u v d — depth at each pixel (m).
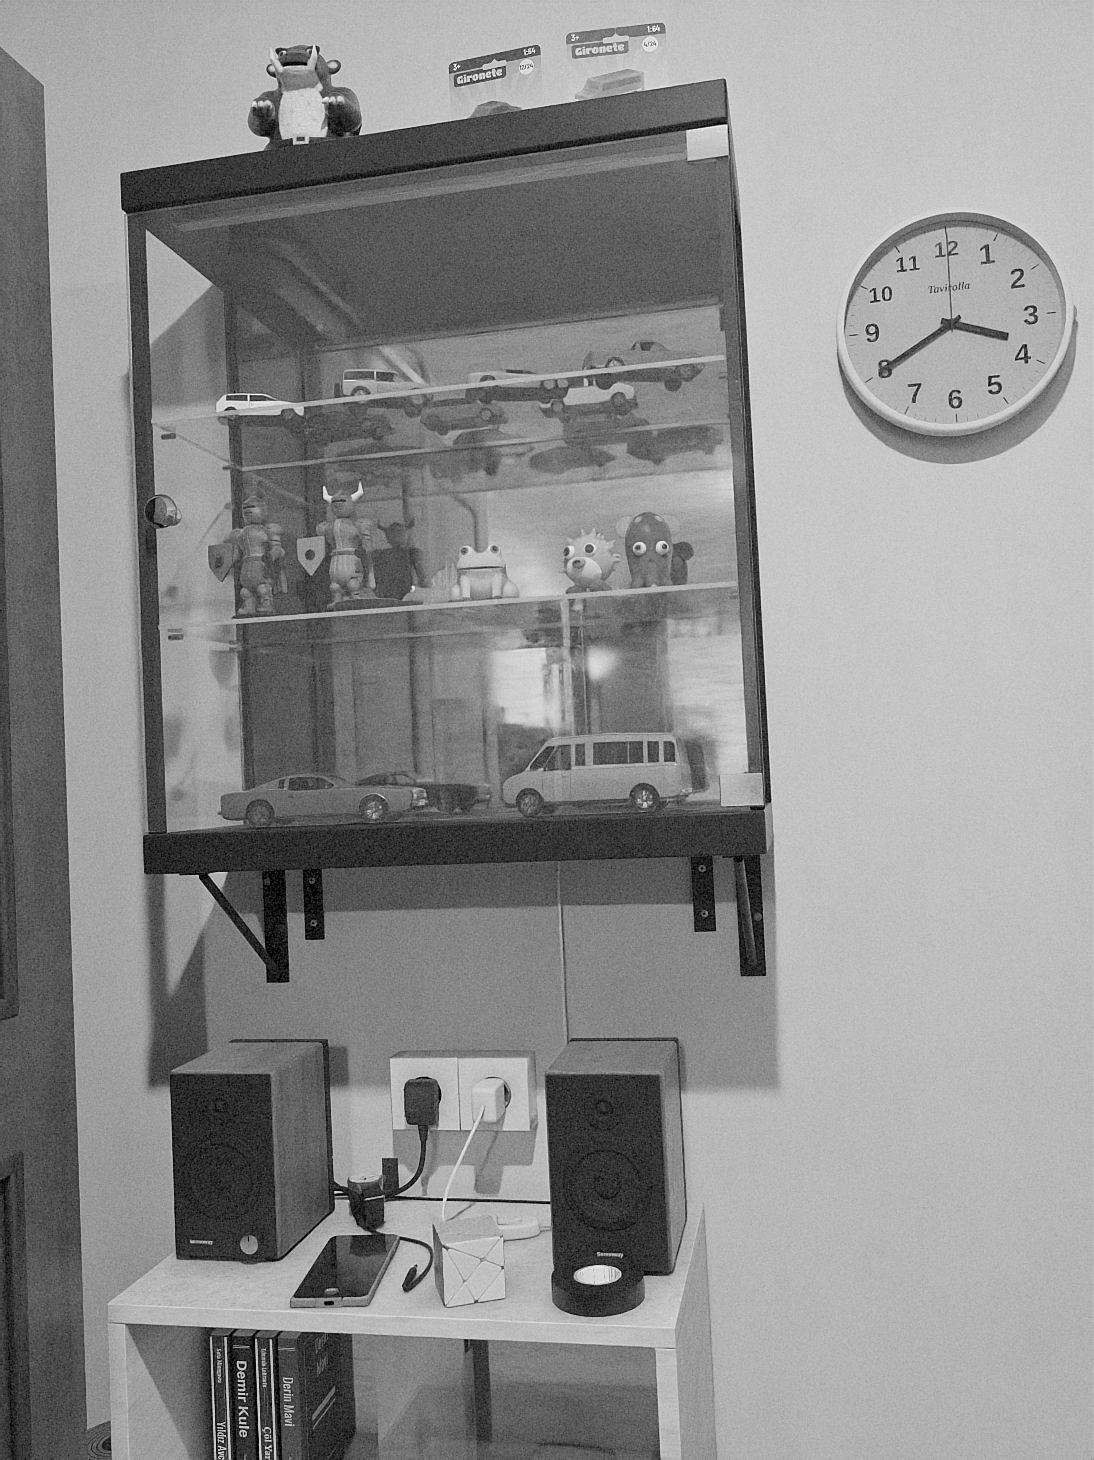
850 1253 1.306
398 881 1.417
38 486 1.103
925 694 1.306
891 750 1.312
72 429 1.516
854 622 1.323
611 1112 1.135
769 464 1.345
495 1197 1.384
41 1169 1.055
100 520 1.505
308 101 1.297
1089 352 1.283
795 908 1.327
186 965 1.466
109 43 1.520
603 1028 1.365
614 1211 1.133
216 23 1.491
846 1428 1.302
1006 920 1.284
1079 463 1.282
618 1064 1.164
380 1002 1.417
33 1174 1.044
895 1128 1.301
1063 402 1.286
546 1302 1.083
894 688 1.313
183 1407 1.214
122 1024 1.481
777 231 1.350
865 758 1.317
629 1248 1.129
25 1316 1.022
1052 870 1.276
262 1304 1.107
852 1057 1.311
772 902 1.332
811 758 1.328
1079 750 1.274
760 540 1.345
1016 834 1.284
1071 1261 1.263
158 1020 1.472
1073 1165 1.265
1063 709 1.278
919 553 1.311
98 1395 1.474
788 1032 1.325
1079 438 1.282
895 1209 1.298
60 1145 1.083
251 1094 1.207
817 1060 1.318
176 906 1.471
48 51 1.536
